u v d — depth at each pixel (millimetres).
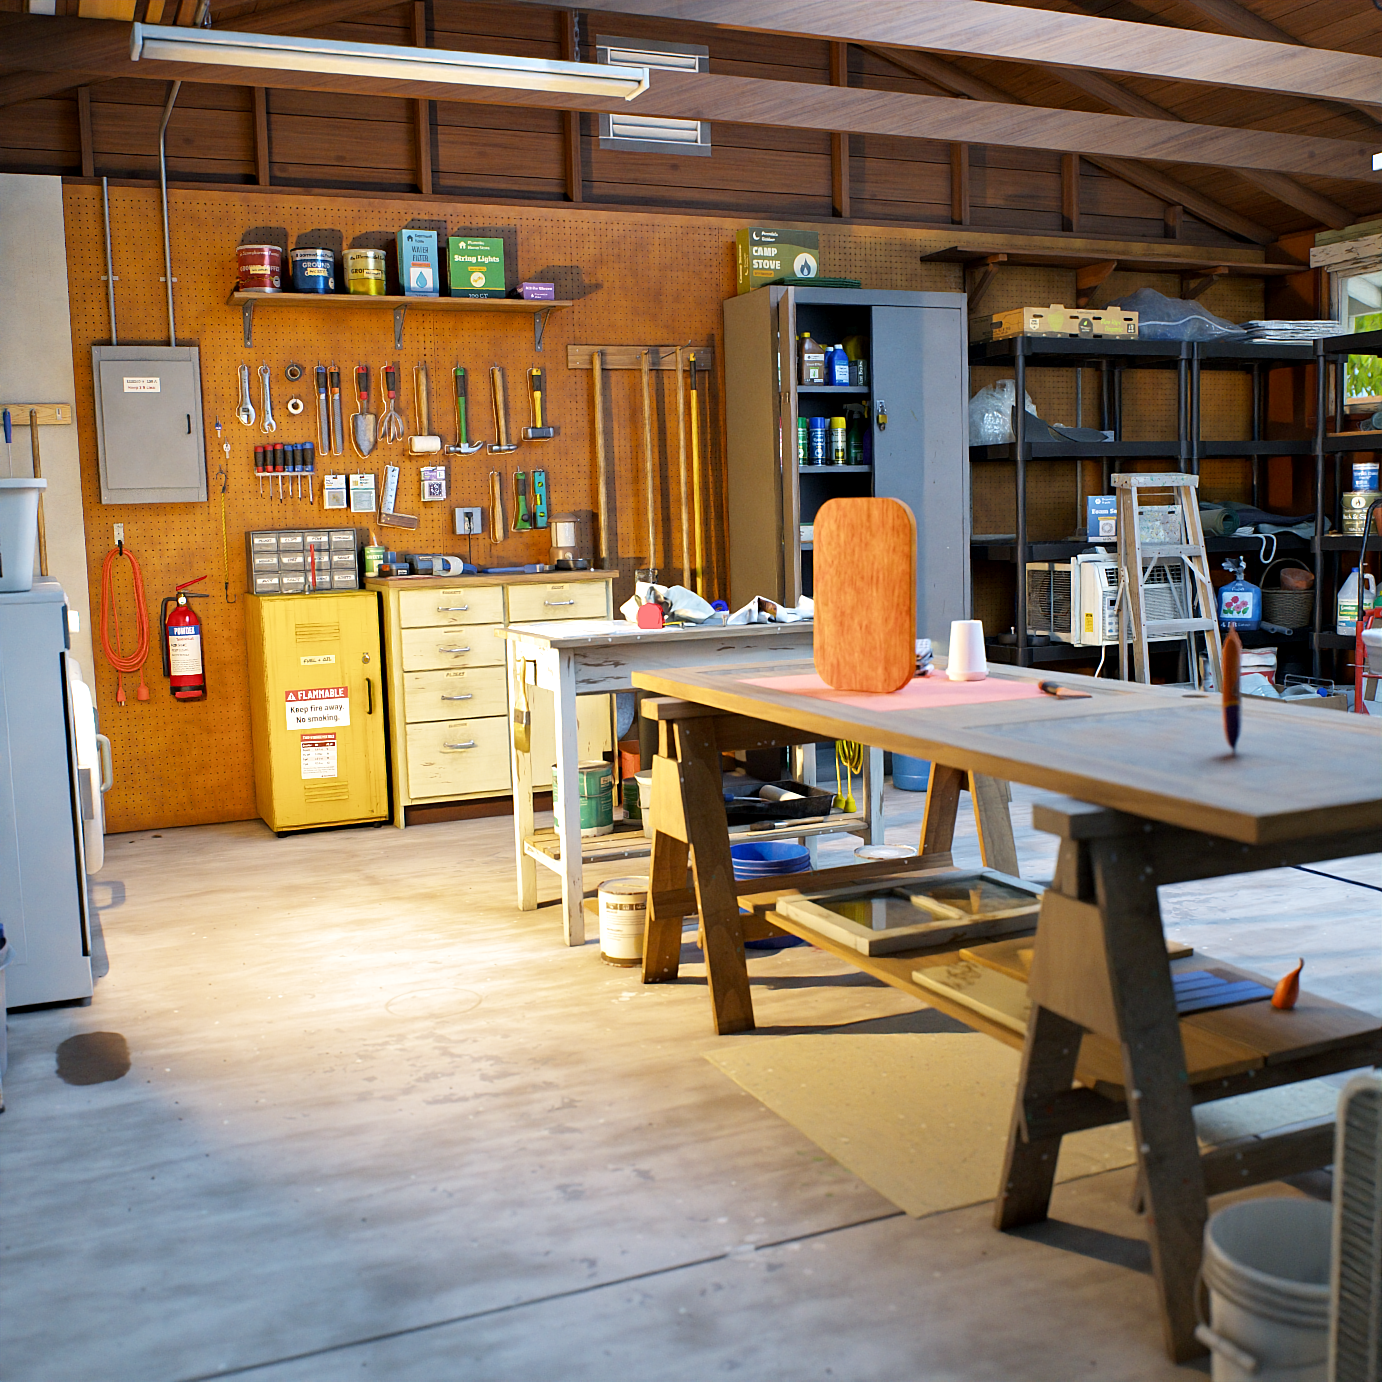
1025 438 6298
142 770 5578
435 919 4247
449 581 5421
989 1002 2565
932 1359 1976
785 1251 2282
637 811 4337
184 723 5623
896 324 6168
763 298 5981
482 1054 3164
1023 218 7000
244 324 5573
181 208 5452
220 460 5589
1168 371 7300
